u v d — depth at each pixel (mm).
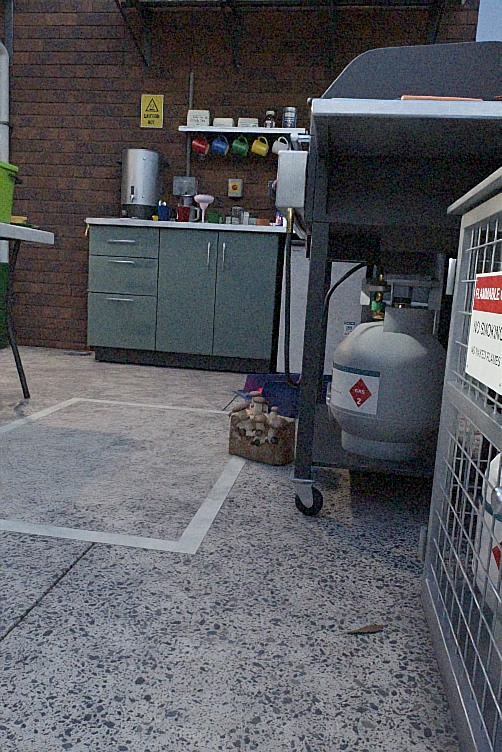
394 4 3761
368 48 3933
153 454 1950
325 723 789
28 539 1279
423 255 4034
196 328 3765
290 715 800
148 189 3961
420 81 1322
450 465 1064
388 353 1498
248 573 1186
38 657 889
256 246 3639
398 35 3895
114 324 3844
